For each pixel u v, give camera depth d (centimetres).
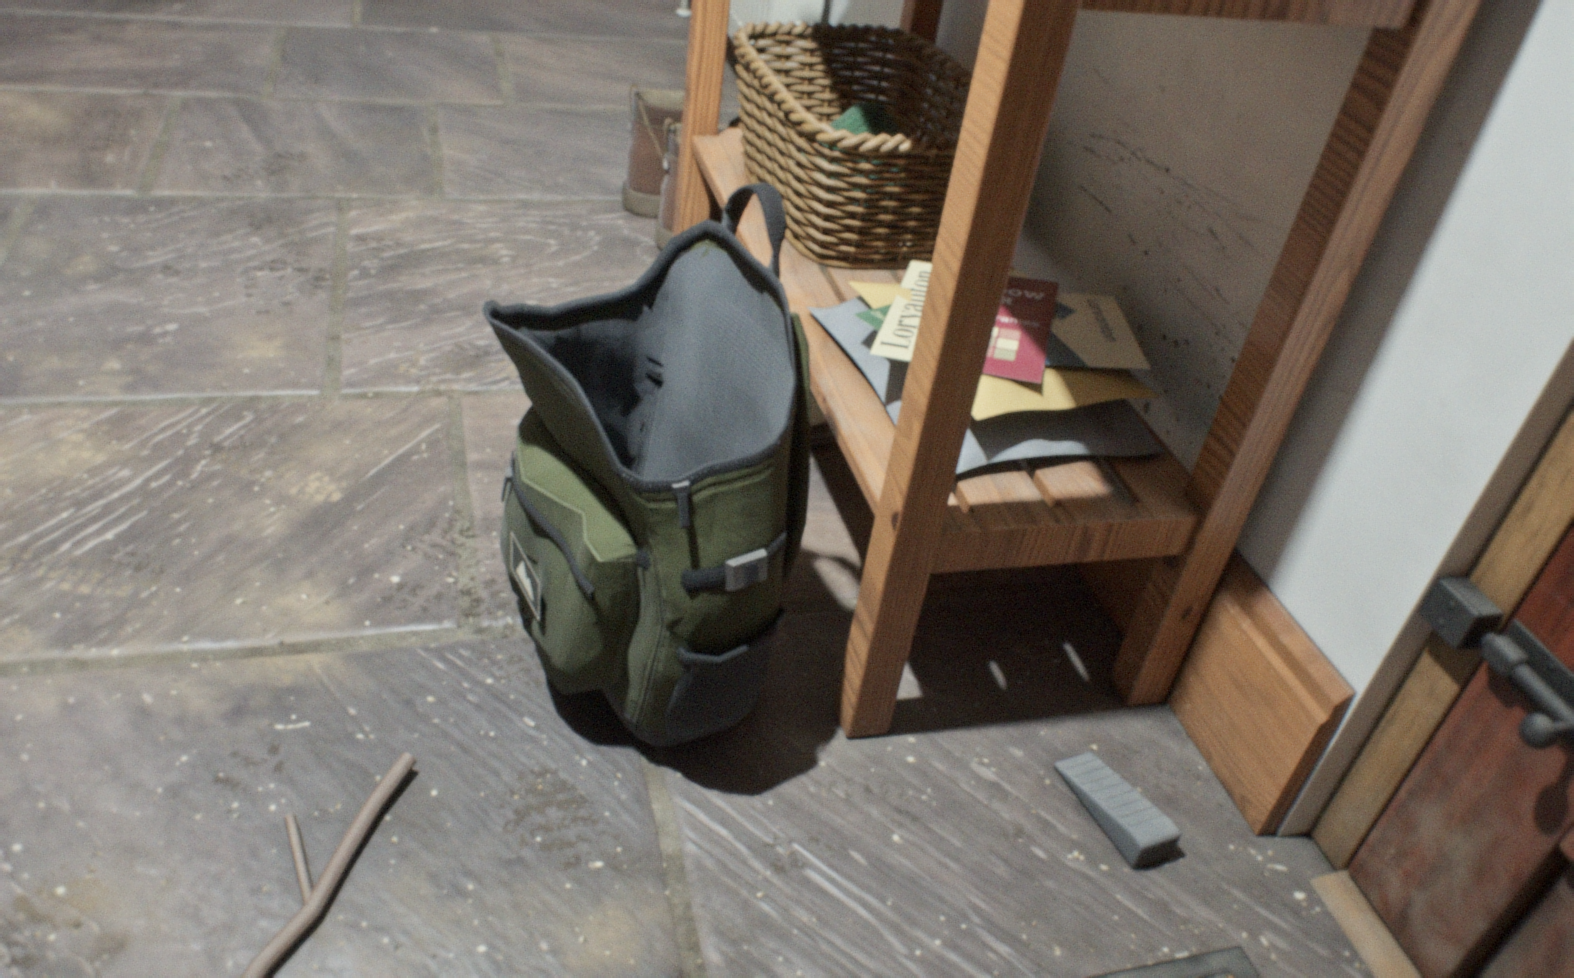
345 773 100.5
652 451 118.6
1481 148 82.9
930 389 87.8
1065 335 111.4
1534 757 84.8
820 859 99.2
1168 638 112.6
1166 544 105.7
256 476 130.2
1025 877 100.3
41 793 95.3
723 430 105.9
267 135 202.9
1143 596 113.7
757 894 95.9
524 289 170.8
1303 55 99.1
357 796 98.8
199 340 150.3
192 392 141.4
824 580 127.6
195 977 85.0
